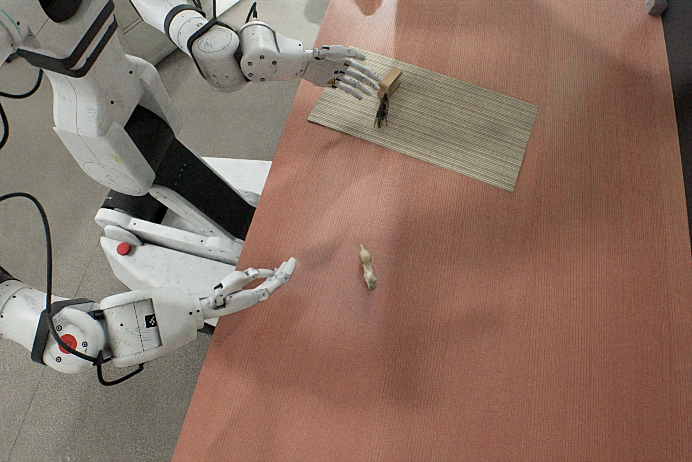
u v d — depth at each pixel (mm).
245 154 1876
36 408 1463
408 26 1093
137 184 924
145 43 1964
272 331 787
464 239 856
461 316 795
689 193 879
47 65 656
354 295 813
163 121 952
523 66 1038
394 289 817
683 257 837
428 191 900
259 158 1867
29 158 1882
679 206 883
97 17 657
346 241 857
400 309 802
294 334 785
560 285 817
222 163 1413
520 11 1116
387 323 791
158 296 595
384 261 839
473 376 753
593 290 812
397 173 918
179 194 1034
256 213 883
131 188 955
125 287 1640
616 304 801
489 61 1044
